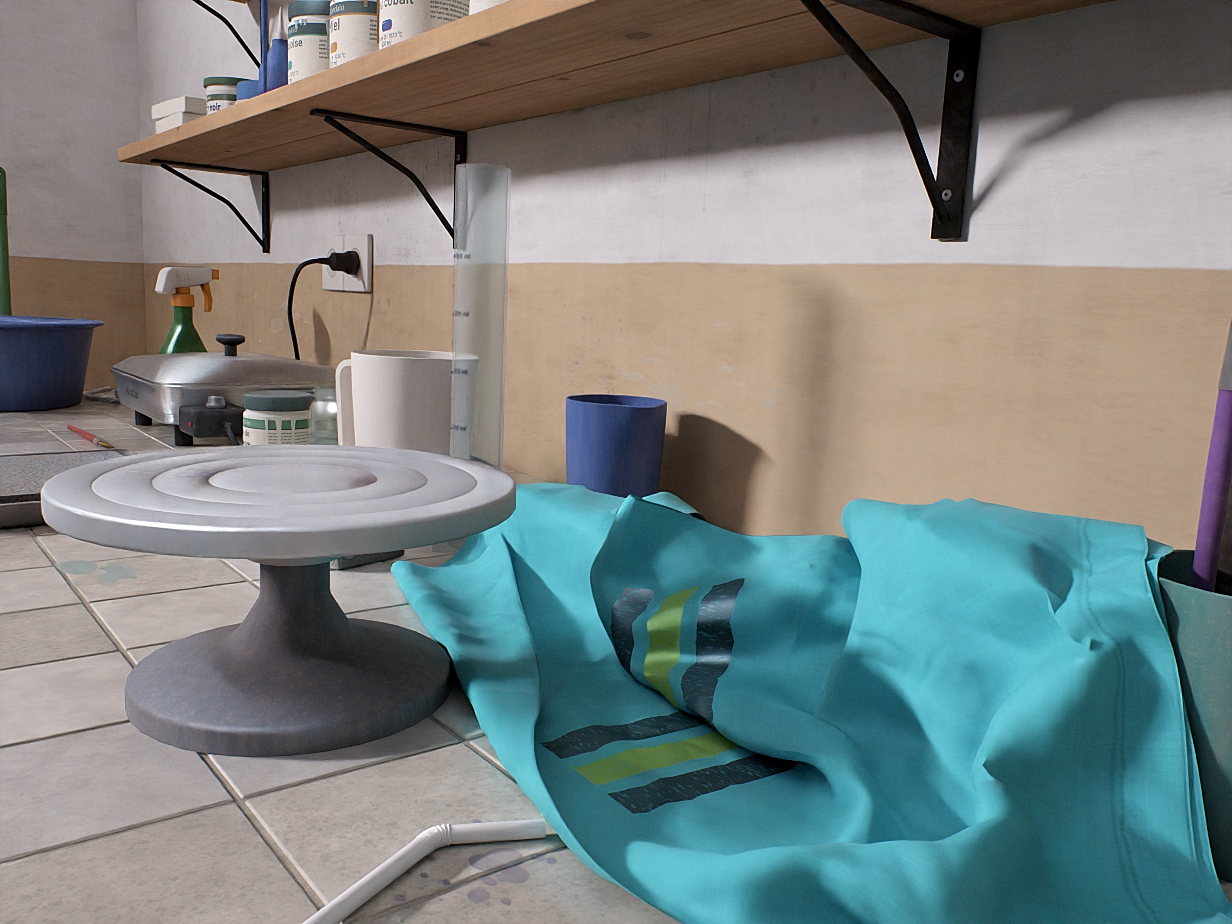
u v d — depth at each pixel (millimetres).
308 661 480
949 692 415
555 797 408
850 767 398
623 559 566
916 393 743
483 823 378
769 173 844
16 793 398
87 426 1368
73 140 2362
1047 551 421
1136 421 619
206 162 1669
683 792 420
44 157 2331
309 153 1493
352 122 1193
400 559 769
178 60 2158
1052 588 404
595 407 862
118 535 397
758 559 561
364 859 363
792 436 842
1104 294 630
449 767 436
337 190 1544
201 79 2040
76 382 1551
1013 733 377
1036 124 657
